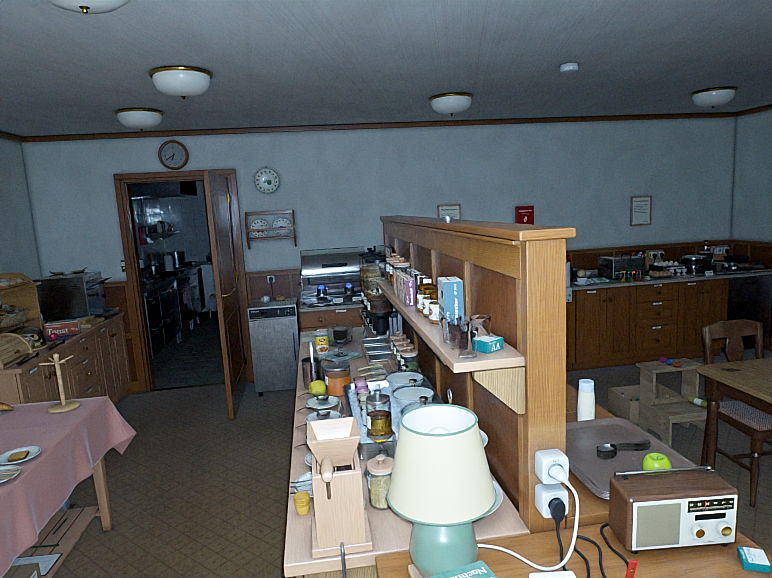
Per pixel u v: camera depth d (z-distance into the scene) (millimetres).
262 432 4154
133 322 5115
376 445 1779
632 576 1049
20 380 3252
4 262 4377
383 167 5260
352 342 3358
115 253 5030
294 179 5158
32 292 4232
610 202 5649
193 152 4992
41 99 3374
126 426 2953
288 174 5143
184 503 3182
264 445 3921
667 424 3505
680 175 5715
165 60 2697
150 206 8560
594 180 5587
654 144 5620
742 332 3111
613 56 3101
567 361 5108
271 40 2480
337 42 2567
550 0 2159
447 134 5299
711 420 2861
